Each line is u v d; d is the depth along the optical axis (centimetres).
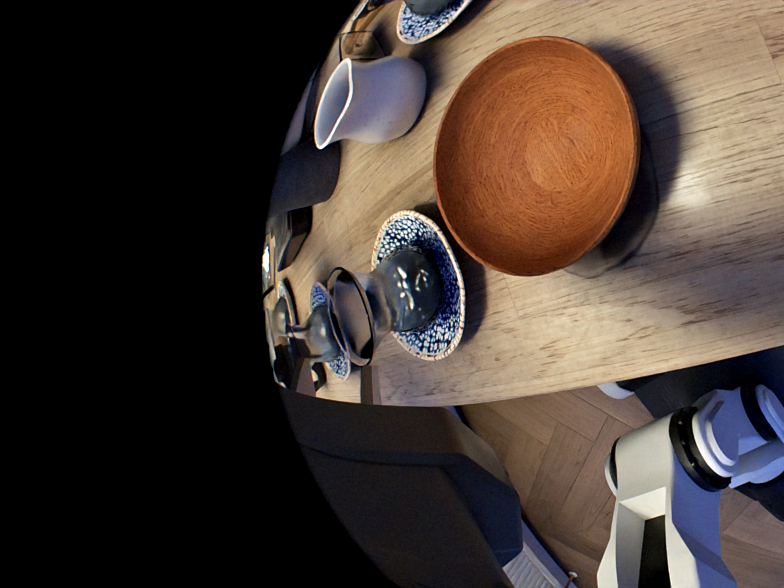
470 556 5.5
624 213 24.7
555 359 27.7
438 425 9.0
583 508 149.3
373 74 18.4
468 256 27.1
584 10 22.1
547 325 27.2
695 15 21.4
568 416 138.2
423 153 25.9
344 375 31.3
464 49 23.6
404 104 22.3
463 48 23.6
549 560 161.8
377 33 24.1
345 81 18.0
